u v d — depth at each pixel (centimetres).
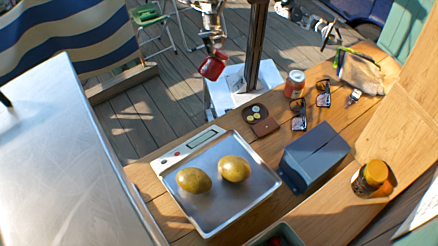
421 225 31.0
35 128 25.7
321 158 84.2
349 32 281.9
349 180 76.0
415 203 45.9
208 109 204.2
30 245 19.1
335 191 74.2
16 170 23.0
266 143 100.6
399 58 215.7
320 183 91.9
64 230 20.2
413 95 52.8
